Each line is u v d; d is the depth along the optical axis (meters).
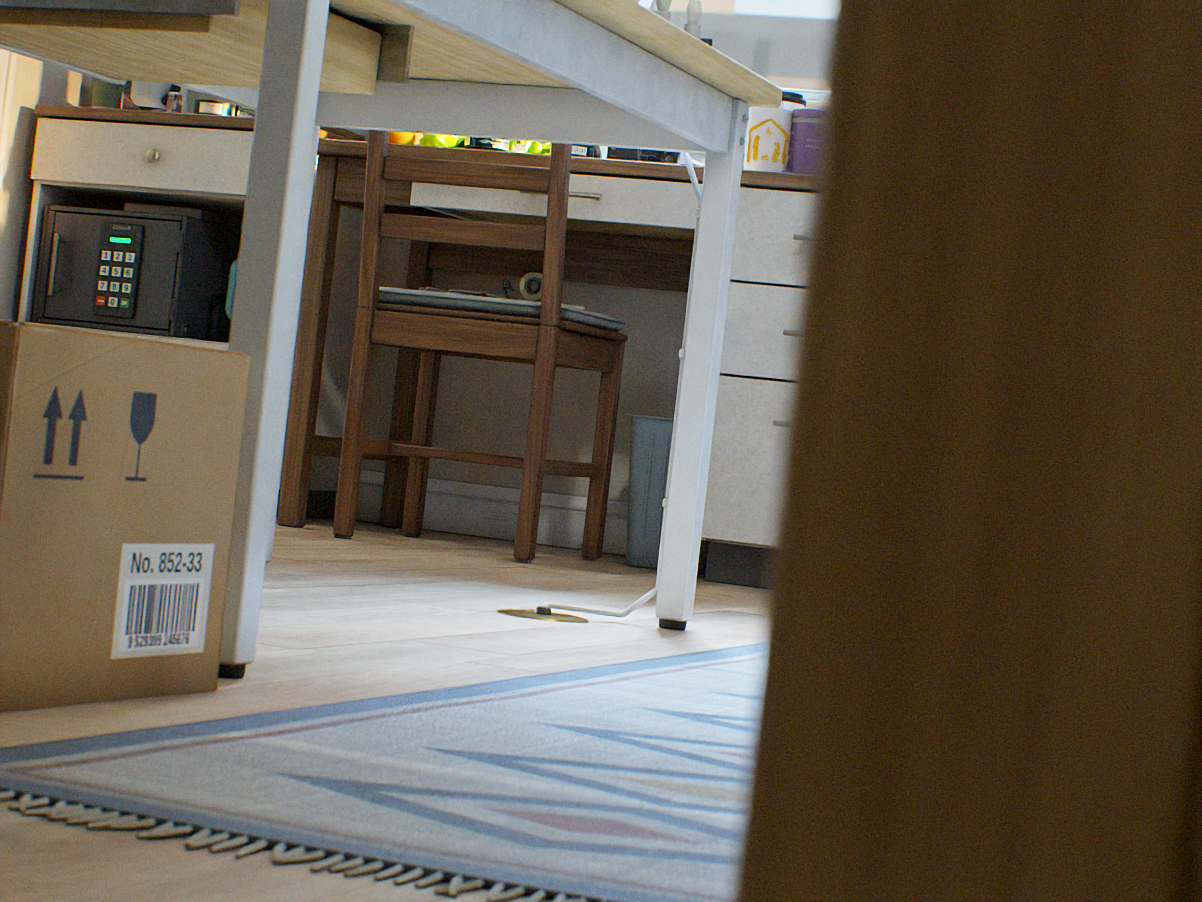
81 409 1.944
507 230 4.760
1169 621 0.337
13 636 1.887
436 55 3.407
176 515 2.096
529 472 4.747
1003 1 0.347
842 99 0.355
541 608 3.457
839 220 0.354
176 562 2.104
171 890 1.298
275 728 1.952
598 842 1.583
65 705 1.965
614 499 5.472
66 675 1.962
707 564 4.826
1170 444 0.338
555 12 2.859
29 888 1.257
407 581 3.876
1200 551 0.337
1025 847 0.343
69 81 5.617
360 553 4.452
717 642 3.366
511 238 4.759
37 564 1.909
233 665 2.289
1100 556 0.341
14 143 5.440
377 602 3.387
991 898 0.344
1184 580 0.337
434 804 1.666
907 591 0.349
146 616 2.067
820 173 0.358
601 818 1.680
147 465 2.045
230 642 2.285
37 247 5.471
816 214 0.358
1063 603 0.342
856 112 0.353
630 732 2.193
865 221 0.352
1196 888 0.340
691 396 3.506
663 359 5.446
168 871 1.350
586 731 2.158
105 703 2.011
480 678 2.558
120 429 2.000
